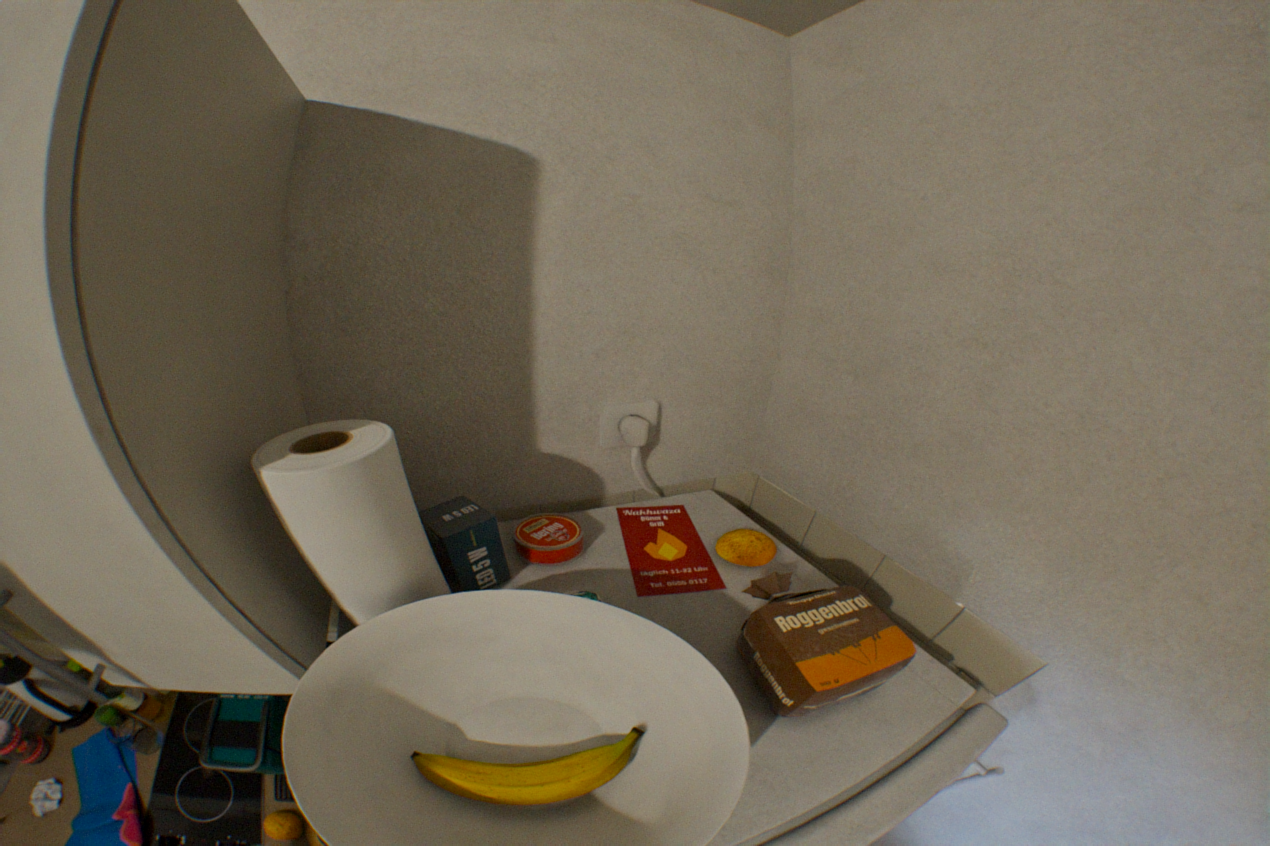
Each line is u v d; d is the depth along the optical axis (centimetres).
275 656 19.0
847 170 39.5
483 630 28.4
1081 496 24.2
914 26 16.4
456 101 27.9
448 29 20.1
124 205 7.3
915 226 35.0
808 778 17.8
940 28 14.4
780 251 54.3
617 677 26.8
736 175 45.4
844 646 24.4
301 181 26.6
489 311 44.3
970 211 28.0
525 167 36.2
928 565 41.6
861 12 19.5
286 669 19.4
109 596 10.8
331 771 11.4
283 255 30.4
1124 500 19.9
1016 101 15.4
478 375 47.6
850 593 30.6
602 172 39.7
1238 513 9.5
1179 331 13.5
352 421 28.6
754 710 25.9
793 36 31.0
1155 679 11.6
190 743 26.4
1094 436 22.9
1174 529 14.9
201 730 30.8
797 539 65.1
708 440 66.8
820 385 56.4
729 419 66.4
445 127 29.6
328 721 15.2
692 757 17.9
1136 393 18.5
